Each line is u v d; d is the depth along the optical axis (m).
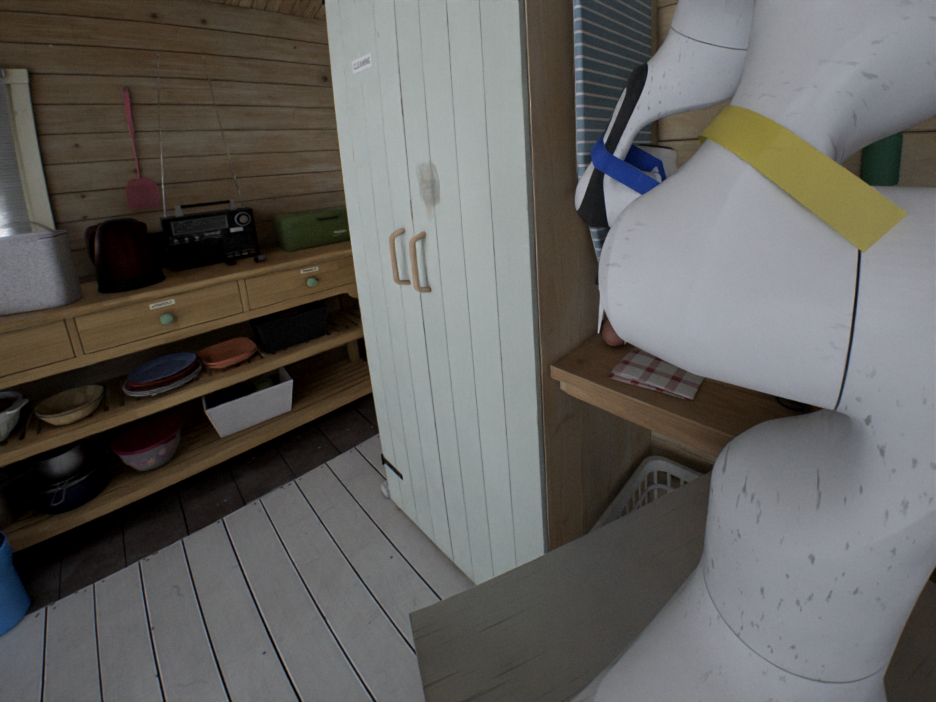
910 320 0.131
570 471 0.878
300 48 1.981
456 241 0.844
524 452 0.813
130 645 0.899
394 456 1.292
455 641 0.308
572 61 0.747
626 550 0.386
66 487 1.122
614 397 0.679
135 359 1.578
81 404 1.239
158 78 1.476
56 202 1.354
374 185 1.050
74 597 1.002
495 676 0.282
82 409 1.156
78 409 1.150
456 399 0.956
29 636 0.865
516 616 0.328
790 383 0.165
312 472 1.596
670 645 0.226
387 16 0.883
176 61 1.603
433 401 1.036
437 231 0.886
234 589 1.096
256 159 1.885
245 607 1.045
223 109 1.758
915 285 0.132
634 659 0.234
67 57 1.332
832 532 0.158
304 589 1.112
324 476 1.575
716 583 0.212
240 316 1.493
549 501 0.825
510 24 0.646
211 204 1.620
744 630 0.191
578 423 0.883
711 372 0.191
